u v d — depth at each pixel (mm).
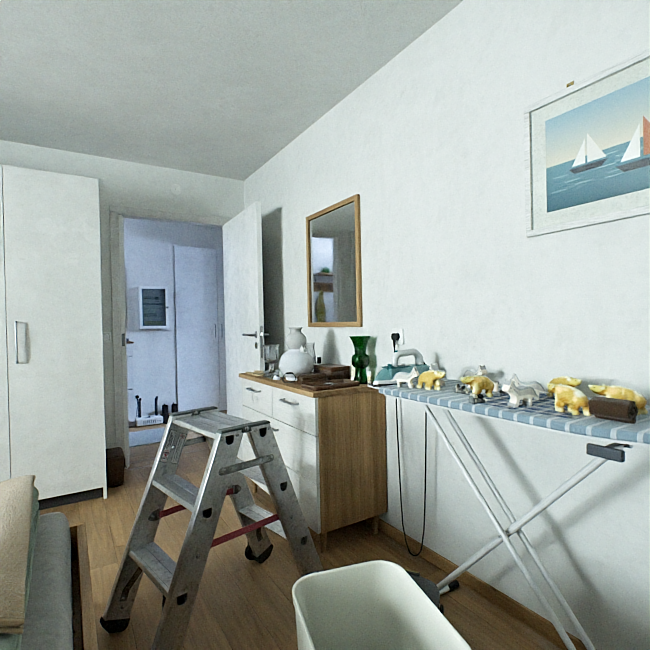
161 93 2381
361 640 1078
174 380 5181
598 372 1327
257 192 3607
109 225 3278
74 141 2970
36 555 1178
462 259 1770
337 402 2051
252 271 3113
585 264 1353
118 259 3310
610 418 1006
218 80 2266
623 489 1275
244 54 2052
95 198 2719
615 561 1298
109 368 3274
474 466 1742
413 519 2059
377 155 2229
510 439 1597
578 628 1194
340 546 2110
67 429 2633
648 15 1193
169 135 2909
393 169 2124
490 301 1658
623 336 1265
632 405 963
